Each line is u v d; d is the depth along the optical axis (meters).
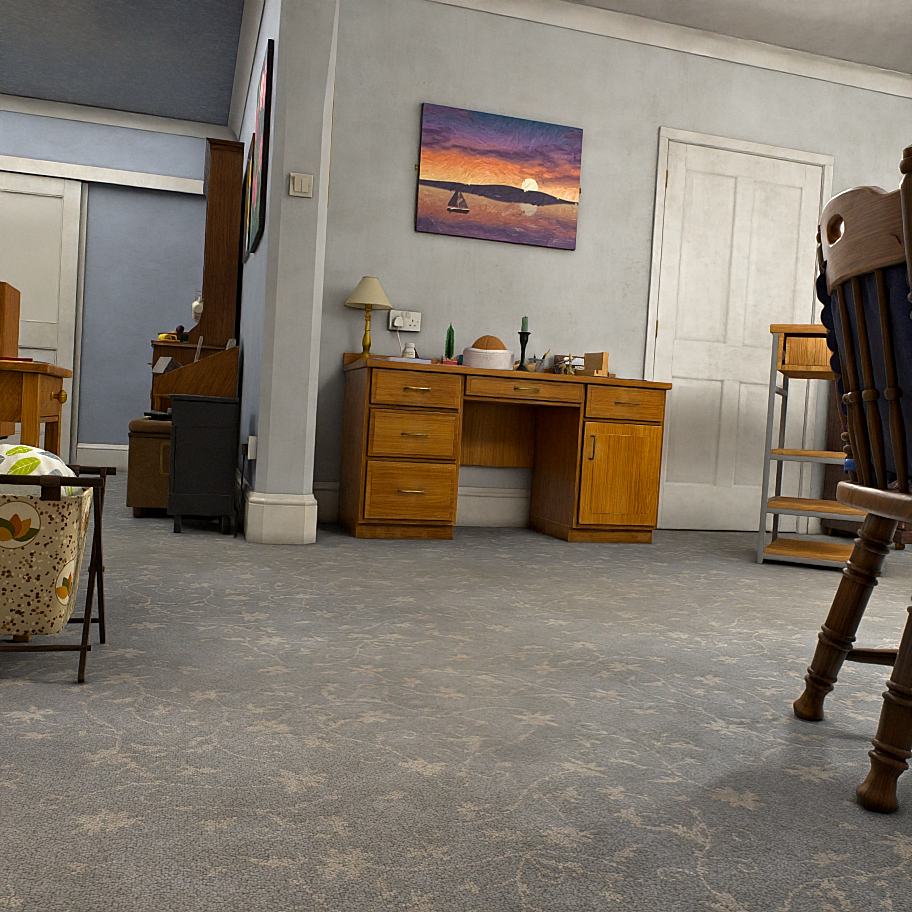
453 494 3.793
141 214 6.522
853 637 1.618
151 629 2.029
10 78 5.838
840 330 1.534
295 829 1.099
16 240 6.250
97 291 6.465
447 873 1.014
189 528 3.730
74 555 1.648
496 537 4.036
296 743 1.385
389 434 3.697
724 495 4.843
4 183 6.194
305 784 1.234
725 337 4.800
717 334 4.781
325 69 3.424
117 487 5.308
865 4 4.184
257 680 1.695
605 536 4.074
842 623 1.612
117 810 1.120
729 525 4.863
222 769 1.268
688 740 1.504
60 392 1.999
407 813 1.163
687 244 4.701
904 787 1.349
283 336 3.434
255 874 0.986
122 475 6.187
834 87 4.901
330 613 2.302
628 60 4.539
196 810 1.134
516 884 0.998
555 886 0.999
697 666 1.990
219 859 1.014
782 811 1.237
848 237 1.385
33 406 1.835
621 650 2.095
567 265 4.505
